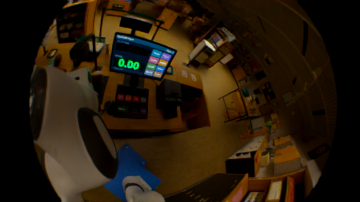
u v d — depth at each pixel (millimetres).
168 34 3036
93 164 54
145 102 590
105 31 1426
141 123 570
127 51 377
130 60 423
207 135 2173
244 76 5077
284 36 1221
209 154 1982
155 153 1346
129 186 332
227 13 5977
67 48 261
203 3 5179
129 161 502
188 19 6642
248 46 5118
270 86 4029
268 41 3017
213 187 1131
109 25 1542
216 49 2821
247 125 4233
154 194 245
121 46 341
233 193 798
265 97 4321
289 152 1064
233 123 3228
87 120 68
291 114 2764
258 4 1105
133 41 349
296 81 2016
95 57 369
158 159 1330
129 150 1125
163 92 621
